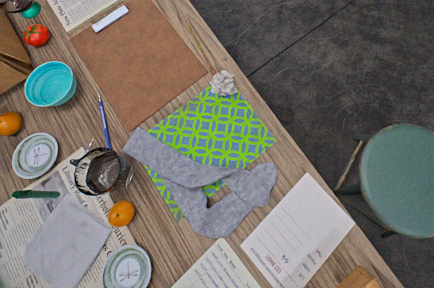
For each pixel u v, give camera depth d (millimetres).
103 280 689
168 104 860
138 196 773
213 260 721
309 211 760
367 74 1788
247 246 732
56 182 784
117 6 978
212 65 904
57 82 871
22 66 860
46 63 833
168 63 903
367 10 1947
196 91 874
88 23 955
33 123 840
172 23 956
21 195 658
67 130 833
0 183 784
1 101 863
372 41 1867
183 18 962
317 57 1828
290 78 1779
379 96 1739
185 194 765
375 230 1491
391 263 1440
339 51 1842
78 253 722
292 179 788
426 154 1056
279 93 1745
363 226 1497
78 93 872
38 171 784
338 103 1724
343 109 1711
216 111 851
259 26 1905
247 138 823
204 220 727
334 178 1578
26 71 871
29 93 810
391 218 983
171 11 971
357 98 1735
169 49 920
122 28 946
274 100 1730
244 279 707
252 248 730
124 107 854
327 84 1765
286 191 777
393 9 1950
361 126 1677
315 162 1607
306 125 1678
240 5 1961
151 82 881
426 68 1802
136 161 804
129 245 713
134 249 716
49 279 705
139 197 772
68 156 808
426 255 1452
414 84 1766
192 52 916
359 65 1809
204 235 735
